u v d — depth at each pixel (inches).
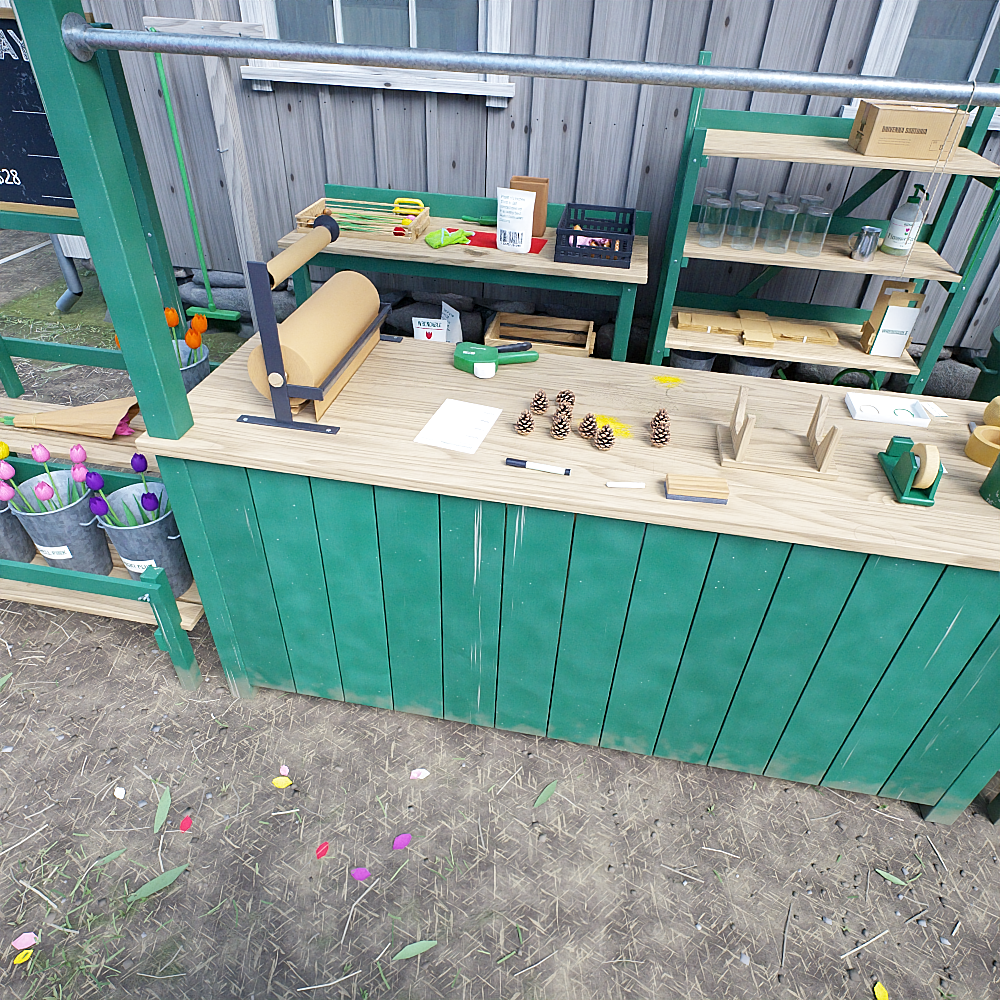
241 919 61.14
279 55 40.18
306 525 61.30
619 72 37.70
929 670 58.57
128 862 64.62
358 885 63.78
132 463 73.11
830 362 110.56
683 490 53.37
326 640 70.53
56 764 72.16
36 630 86.33
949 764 65.15
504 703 71.57
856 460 59.60
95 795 69.54
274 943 59.74
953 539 51.43
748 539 53.79
